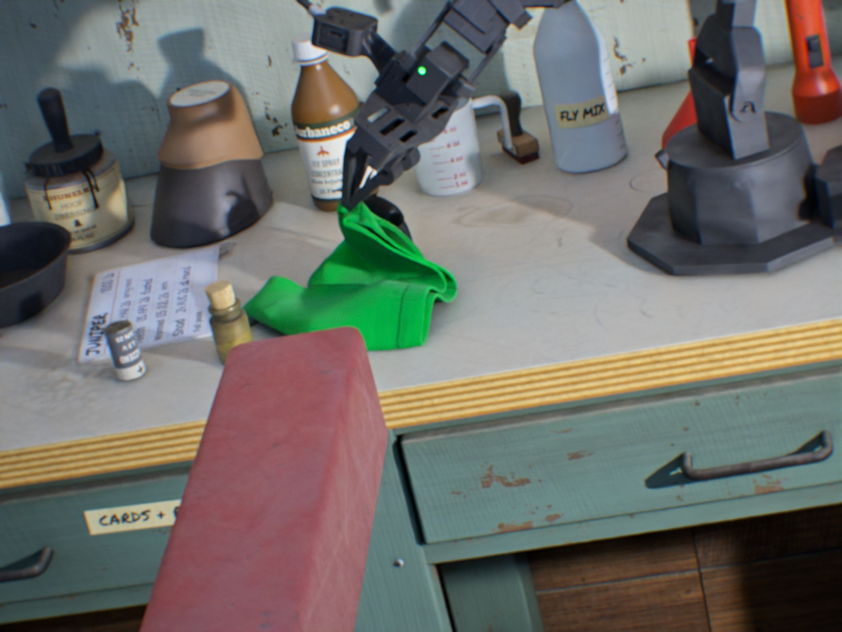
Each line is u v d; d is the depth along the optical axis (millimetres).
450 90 1892
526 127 2367
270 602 323
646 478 1947
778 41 2358
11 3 2407
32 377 2081
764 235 1965
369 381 399
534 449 1943
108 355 2082
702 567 2688
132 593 2056
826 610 2695
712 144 1994
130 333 2012
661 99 2356
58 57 2431
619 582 2700
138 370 2025
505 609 2615
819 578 2675
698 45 1995
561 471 1951
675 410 1915
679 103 2335
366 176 2264
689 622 2717
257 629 318
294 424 371
